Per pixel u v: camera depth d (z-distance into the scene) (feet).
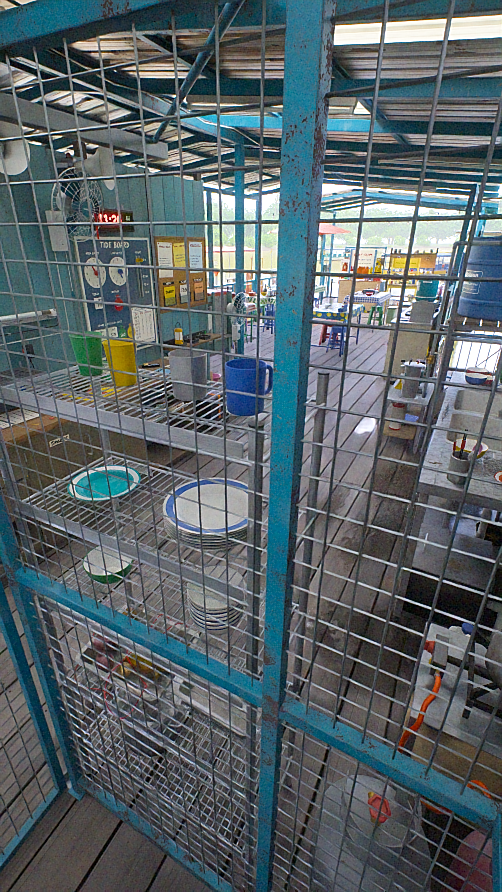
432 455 6.843
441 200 33.150
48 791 4.812
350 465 12.531
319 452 3.121
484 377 10.230
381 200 40.794
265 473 12.003
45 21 1.549
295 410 1.677
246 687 2.634
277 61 8.453
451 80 7.661
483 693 4.082
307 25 1.189
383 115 11.276
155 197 10.968
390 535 9.492
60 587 3.382
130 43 8.554
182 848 4.300
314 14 1.173
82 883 4.420
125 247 10.347
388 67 8.018
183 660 2.821
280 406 1.701
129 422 2.439
